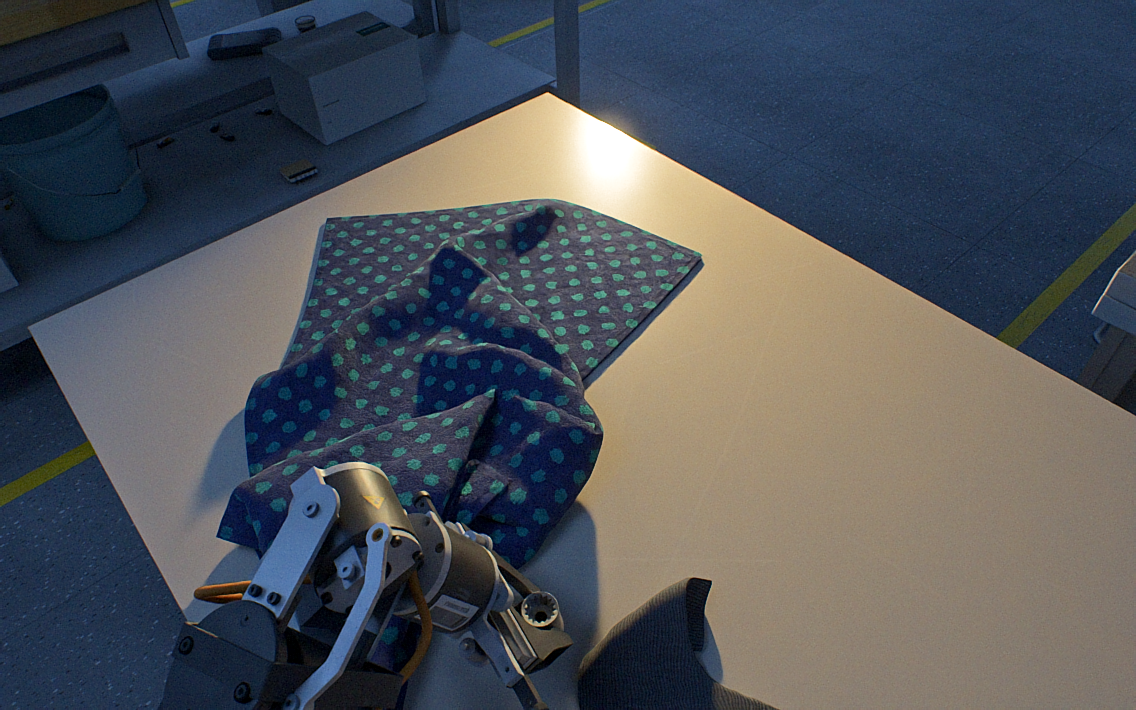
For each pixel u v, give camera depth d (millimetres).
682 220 914
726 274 846
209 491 671
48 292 1792
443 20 2656
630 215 924
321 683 346
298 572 373
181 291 855
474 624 464
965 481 655
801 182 2381
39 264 1865
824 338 775
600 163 1003
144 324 820
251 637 357
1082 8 3186
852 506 642
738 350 767
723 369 750
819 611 580
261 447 696
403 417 716
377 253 882
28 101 1428
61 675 1395
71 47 1428
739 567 607
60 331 816
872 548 615
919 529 625
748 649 562
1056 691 535
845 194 2332
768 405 718
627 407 721
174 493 670
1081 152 2455
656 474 669
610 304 812
